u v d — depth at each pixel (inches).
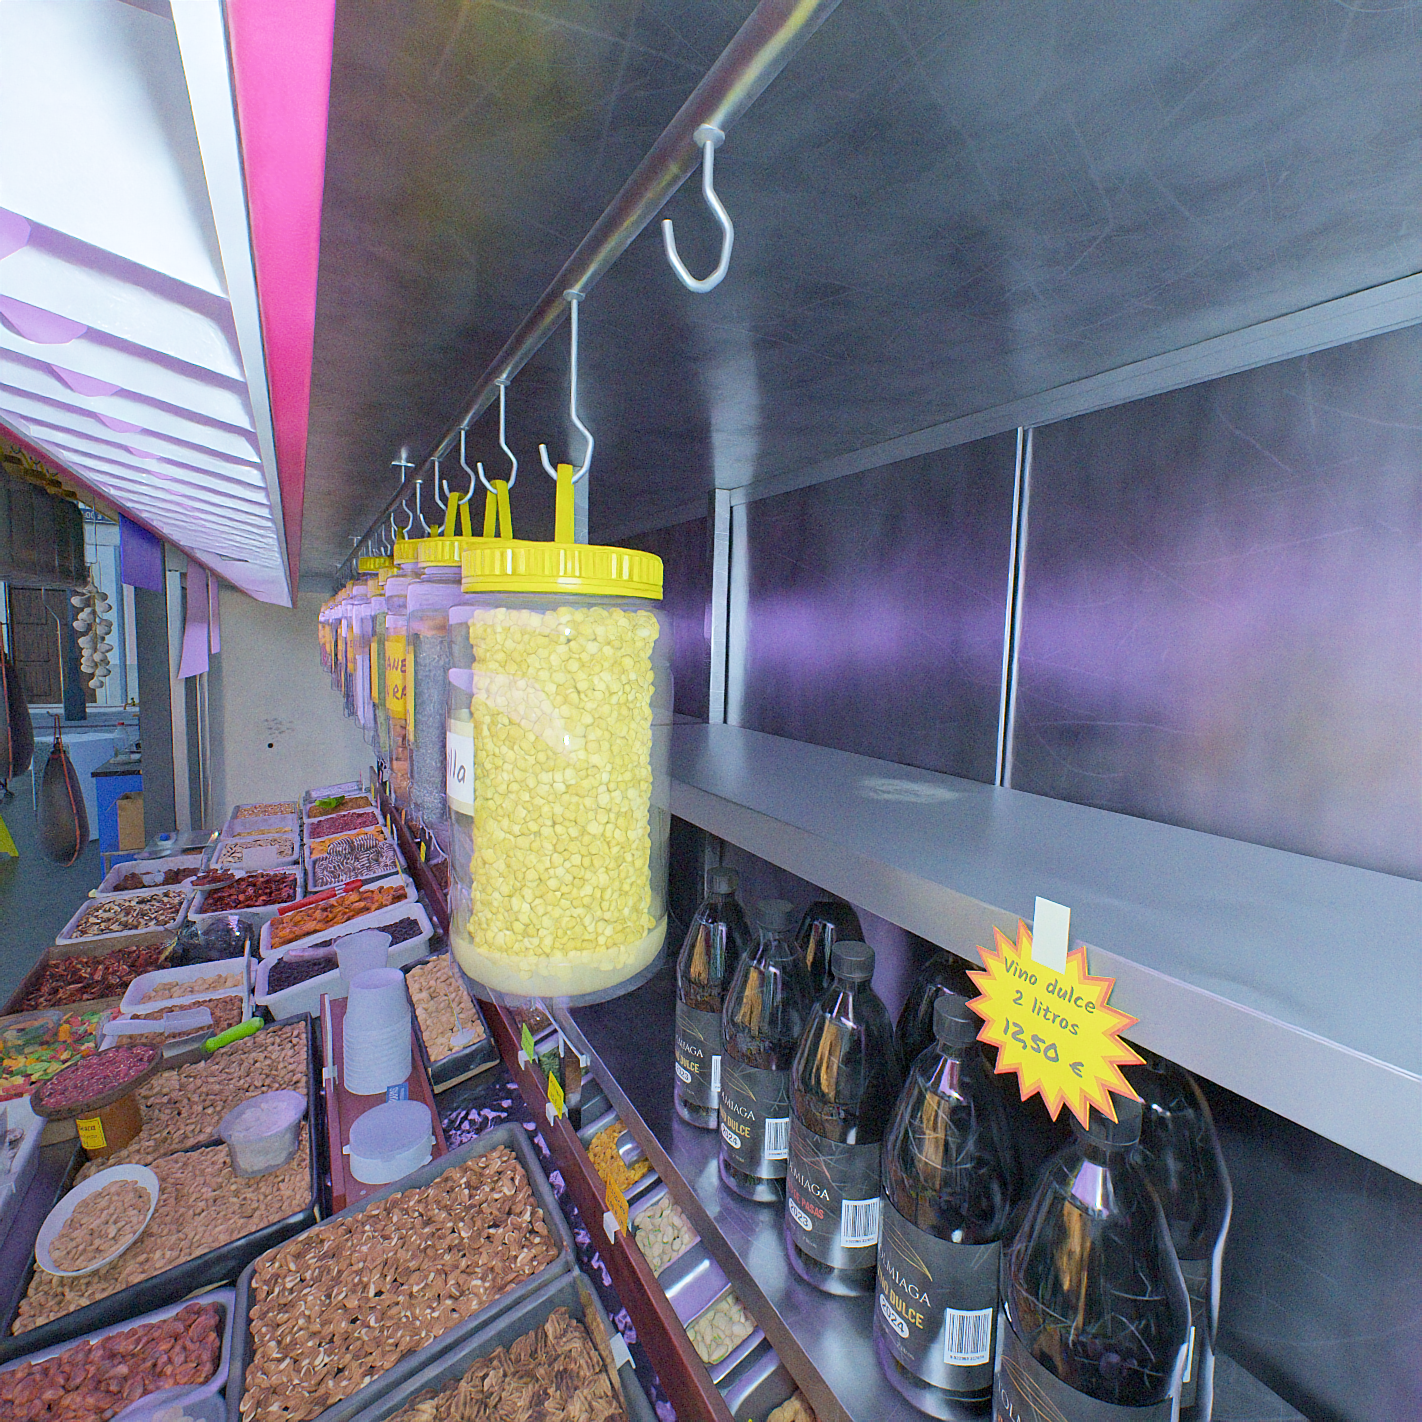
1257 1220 23.20
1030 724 30.00
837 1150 24.52
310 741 188.95
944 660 33.36
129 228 7.78
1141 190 15.98
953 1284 20.61
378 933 73.48
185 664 58.48
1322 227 17.17
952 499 32.75
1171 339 23.56
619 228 14.37
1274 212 16.64
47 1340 35.26
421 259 19.84
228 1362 34.39
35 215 7.40
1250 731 23.08
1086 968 14.42
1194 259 18.72
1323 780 21.46
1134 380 25.46
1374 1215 20.65
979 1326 20.71
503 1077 52.89
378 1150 43.94
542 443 38.66
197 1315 36.15
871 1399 21.74
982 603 31.44
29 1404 31.98
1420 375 19.43
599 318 23.22
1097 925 15.44
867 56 12.55
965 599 32.24
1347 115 13.59
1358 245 17.87
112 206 7.69
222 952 78.66
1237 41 12.02
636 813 17.47
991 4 11.46
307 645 186.56
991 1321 20.81
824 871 21.73
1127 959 13.81
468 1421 29.19
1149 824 24.59
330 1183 46.00
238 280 7.54
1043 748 29.50
